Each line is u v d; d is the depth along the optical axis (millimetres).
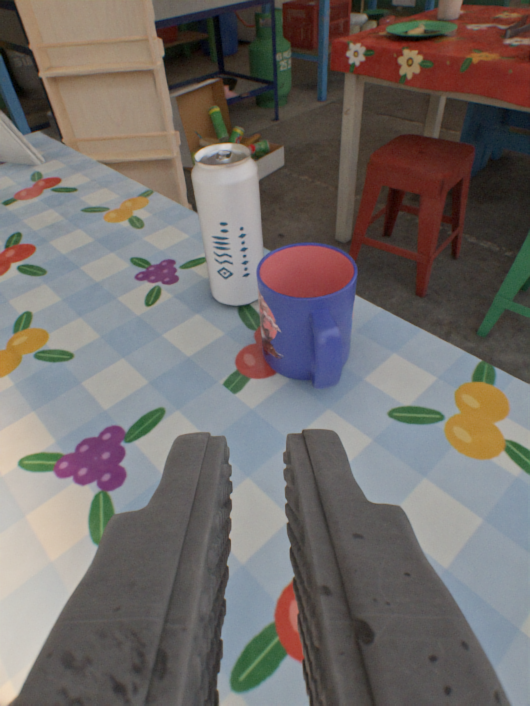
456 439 389
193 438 94
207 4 2463
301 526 66
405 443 389
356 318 509
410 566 55
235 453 394
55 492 379
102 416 433
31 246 673
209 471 81
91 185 814
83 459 400
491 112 2156
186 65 4492
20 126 2162
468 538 329
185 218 702
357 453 386
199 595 53
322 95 3377
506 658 277
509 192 2217
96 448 408
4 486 386
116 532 63
